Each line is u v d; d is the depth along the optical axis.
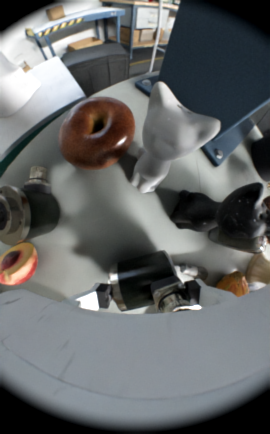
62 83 0.183
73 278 0.137
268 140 0.120
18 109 0.169
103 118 0.112
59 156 0.133
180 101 0.127
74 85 0.188
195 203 0.107
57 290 0.134
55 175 0.133
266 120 1.183
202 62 0.059
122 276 0.097
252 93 0.051
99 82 0.731
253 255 0.169
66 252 0.136
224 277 0.146
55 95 0.183
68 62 0.453
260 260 0.154
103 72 0.634
